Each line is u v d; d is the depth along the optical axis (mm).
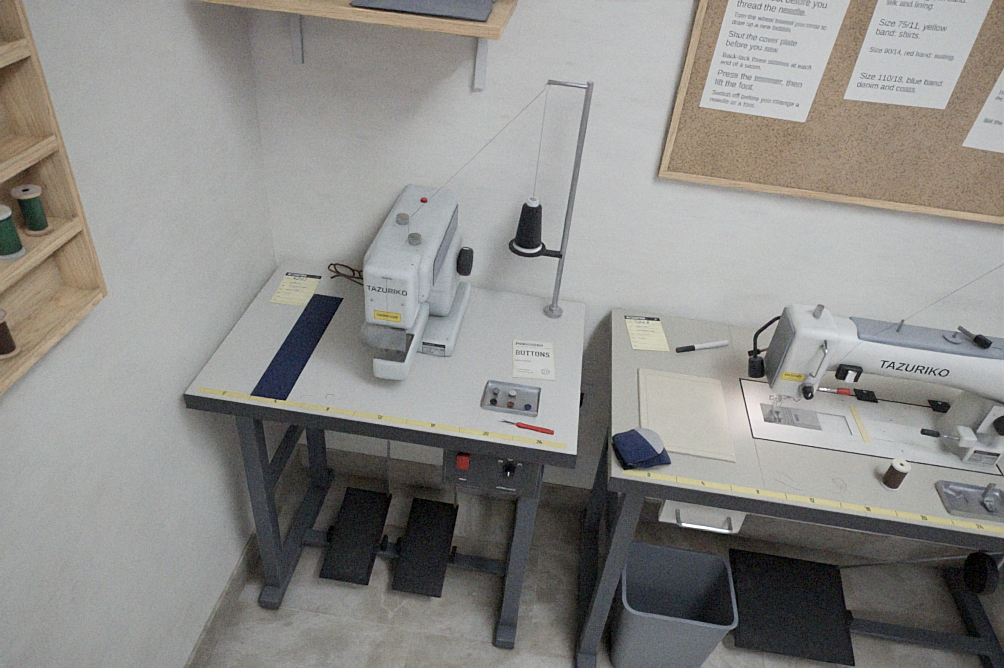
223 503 1672
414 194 1473
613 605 1917
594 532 2051
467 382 1439
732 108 1399
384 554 1913
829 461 1352
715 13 1304
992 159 1395
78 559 1134
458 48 1413
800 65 1337
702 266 1632
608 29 1357
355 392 1384
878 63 1319
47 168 879
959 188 1437
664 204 1554
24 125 847
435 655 1760
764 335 1672
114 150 1071
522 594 1919
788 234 1559
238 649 1726
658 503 2102
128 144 1104
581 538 2055
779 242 1573
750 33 1316
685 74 1369
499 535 2067
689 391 1474
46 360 990
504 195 1589
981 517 1263
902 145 1401
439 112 1495
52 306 948
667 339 1623
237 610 1807
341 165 1595
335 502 2108
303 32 1432
